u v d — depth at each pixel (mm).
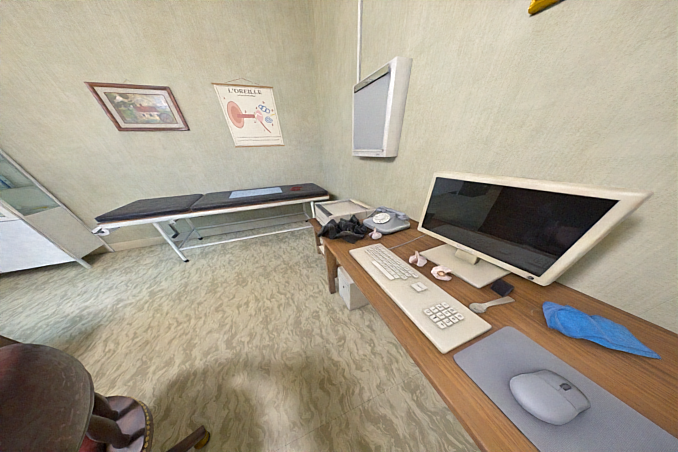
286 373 835
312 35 1562
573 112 436
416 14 710
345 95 1347
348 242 796
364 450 615
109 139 1509
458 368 334
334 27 1234
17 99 1249
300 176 2271
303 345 952
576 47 408
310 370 843
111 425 373
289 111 1847
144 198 1823
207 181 1937
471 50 583
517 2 468
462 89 637
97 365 897
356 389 771
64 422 253
